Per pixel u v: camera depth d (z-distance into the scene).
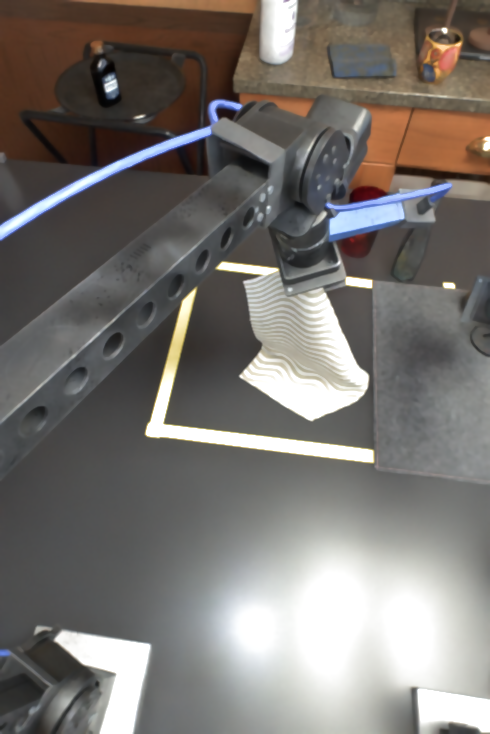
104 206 1.092
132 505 0.733
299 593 0.667
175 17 1.353
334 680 0.614
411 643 0.635
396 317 0.917
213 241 0.282
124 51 1.339
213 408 0.820
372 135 1.105
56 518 0.723
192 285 0.286
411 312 0.923
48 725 0.431
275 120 0.329
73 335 0.223
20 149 1.842
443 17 1.148
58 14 1.395
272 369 0.859
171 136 1.132
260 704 0.601
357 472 0.759
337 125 0.403
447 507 0.729
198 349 0.884
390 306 0.931
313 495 0.740
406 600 0.662
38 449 0.781
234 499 0.737
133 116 1.191
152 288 0.247
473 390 0.832
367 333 0.902
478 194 1.448
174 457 0.773
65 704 0.438
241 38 1.375
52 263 0.999
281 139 0.318
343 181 0.425
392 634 0.641
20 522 0.720
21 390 0.203
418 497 0.738
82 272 0.986
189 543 0.703
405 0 1.222
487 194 1.426
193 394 0.834
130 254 0.259
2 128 1.772
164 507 0.731
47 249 1.021
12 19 1.430
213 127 0.310
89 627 0.646
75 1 1.359
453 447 0.776
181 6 1.331
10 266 0.995
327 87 1.019
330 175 0.367
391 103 1.026
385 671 0.619
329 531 0.711
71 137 1.758
